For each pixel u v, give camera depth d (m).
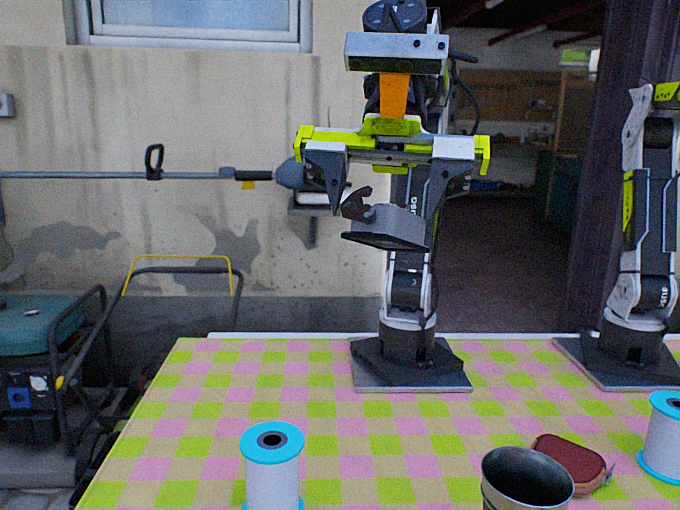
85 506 0.537
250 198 2.141
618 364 0.830
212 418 0.696
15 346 1.656
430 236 0.779
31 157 2.040
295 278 2.249
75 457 1.751
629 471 0.614
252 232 2.181
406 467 0.610
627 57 2.351
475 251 4.877
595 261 2.602
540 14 7.155
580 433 0.686
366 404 0.740
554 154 5.940
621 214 2.428
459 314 3.304
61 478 1.691
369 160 0.493
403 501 0.556
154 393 0.754
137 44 2.045
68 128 2.020
